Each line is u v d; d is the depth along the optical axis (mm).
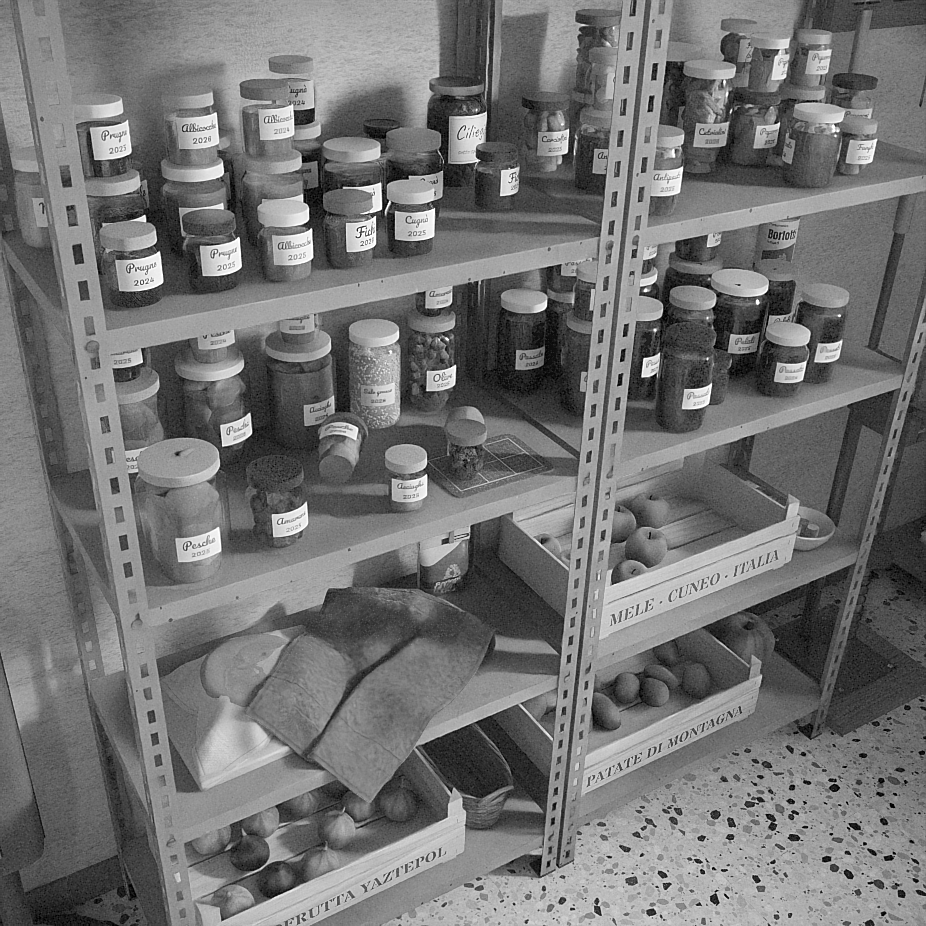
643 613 2008
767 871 2186
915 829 2287
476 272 1413
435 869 2024
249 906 1886
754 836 2261
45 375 1572
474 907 2097
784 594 2907
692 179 1745
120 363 1505
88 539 1511
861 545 2230
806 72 1783
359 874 1919
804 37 1765
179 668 1830
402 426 1812
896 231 2229
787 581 2148
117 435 1248
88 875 2057
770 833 2268
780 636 2755
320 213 1550
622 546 2220
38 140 1073
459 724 1813
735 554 2206
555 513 2204
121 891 2107
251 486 1447
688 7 1893
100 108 1228
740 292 1922
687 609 2061
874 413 2348
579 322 1785
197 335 1247
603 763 2165
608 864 2191
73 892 2057
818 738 2508
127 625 1373
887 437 2144
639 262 1552
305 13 1549
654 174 1530
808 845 2244
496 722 2356
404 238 1385
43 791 1926
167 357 1676
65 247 1122
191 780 1668
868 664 2672
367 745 1729
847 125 1737
